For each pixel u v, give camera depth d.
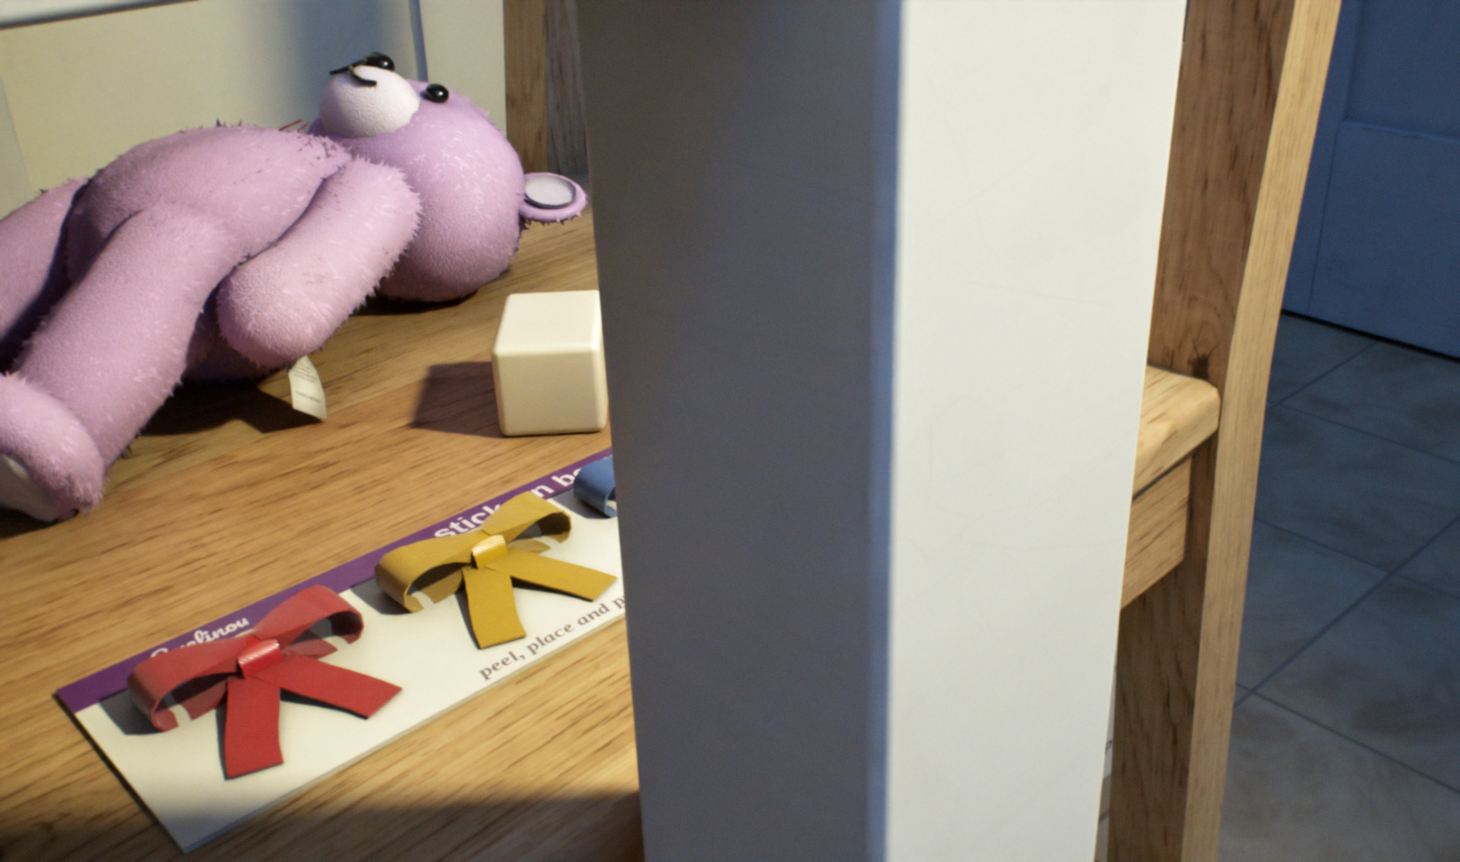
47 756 0.316
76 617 0.367
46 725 0.326
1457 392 1.470
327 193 0.474
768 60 0.162
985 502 0.188
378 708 0.324
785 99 0.162
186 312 0.435
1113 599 0.223
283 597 0.369
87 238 0.468
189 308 0.436
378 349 0.520
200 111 0.799
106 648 0.353
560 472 0.425
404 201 0.486
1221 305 0.459
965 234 0.166
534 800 0.297
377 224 0.469
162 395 0.439
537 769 0.306
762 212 0.172
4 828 0.296
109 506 0.420
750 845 0.224
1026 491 0.194
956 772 0.206
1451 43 1.442
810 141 0.161
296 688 0.328
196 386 0.496
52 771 0.312
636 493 0.216
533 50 0.686
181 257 0.437
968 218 0.166
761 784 0.216
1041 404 0.190
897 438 0.170
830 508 0.181
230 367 0.480
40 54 0.733
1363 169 1.539
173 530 0.405
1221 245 0.454
